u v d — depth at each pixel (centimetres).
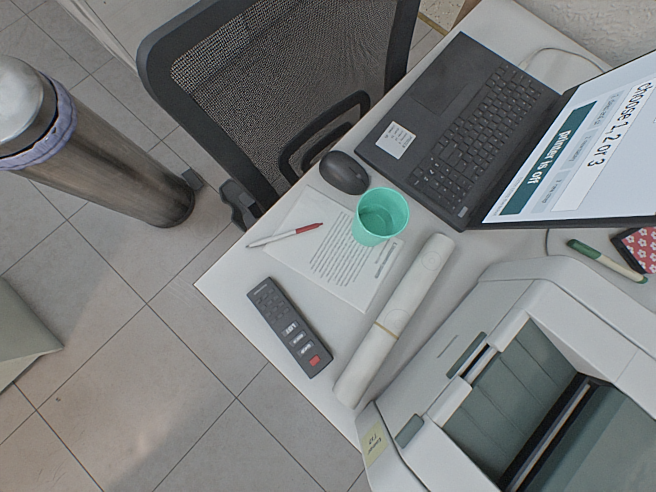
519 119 45.4
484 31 51.6
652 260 41.0
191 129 30.4
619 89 35.3
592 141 32.4
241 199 47.5
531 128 45.1
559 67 50.3
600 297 26.7
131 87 131.1
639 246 41.6
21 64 56.0
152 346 106.8
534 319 26.8
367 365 34.5
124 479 97.2
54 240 114.6
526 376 26.7
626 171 26.1
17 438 99.0
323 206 43.3
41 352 97.3
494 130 45.0
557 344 27.0
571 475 22.6
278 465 99.4
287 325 37.8
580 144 33.7
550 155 36.7
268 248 41.7
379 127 44.7
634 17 44.9
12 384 102.7
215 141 33.9
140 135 125.9
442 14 145.5
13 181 119.6
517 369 26.6
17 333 96.3
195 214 118.6
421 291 36.8
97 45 135.7
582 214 26.5
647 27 44.8
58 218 116.7
